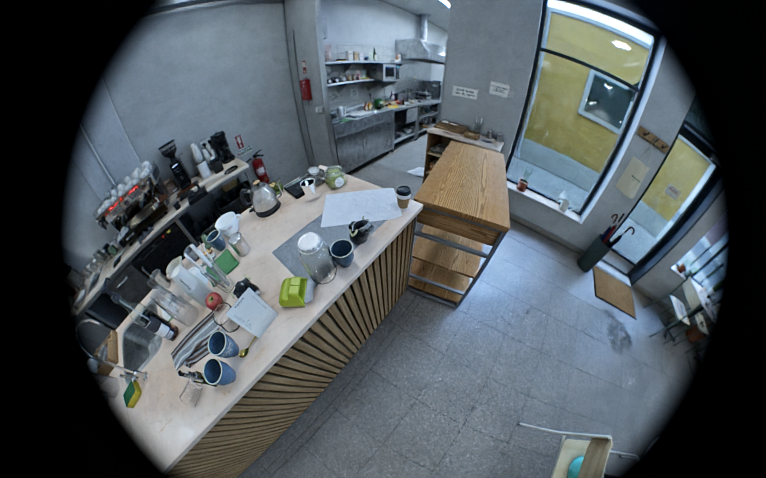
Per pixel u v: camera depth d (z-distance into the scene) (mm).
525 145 3643
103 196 547
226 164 1591
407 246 1101
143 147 827
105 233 628
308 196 909
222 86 1291
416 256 1338
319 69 1643
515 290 1627
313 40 1410
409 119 3653
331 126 2225
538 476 464
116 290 566
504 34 1091
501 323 1413
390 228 804
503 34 1097
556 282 1650
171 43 542
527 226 2250
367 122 2731
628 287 1437
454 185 1054
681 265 786
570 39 1602
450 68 1647
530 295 1576
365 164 3338
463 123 2006
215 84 1209
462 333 1380
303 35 1405
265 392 485
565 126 2794
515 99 1484
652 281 1169
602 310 1326
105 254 582
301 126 2488
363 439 829
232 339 405
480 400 997
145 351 361
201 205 1709
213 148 1577
